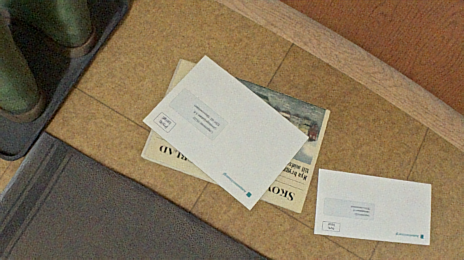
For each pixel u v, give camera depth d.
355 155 0.882
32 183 0.846
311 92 0.913
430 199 0.861
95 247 0.822
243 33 0.942
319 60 0.931
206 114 0.888
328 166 0.875
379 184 0.867
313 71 0.924
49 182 0.847
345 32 0.920
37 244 0.819
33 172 0.851
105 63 0.918
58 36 0.854
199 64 0.914
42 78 0.904
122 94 0.902
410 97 0.912
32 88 0.811
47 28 0.847
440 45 0.783
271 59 0.929
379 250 0.835
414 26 0.787
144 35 0.936
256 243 0.836
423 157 0.884
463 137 0.893
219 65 0.922
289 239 0.838
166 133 0.877
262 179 0.858
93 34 0.889
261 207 0.852
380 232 0.843
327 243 0.838
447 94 0.880
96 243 0.824
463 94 0.847
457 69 0.803
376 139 0.891
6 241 0.817
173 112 0.887
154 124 0.880
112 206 0.839
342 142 0.888
